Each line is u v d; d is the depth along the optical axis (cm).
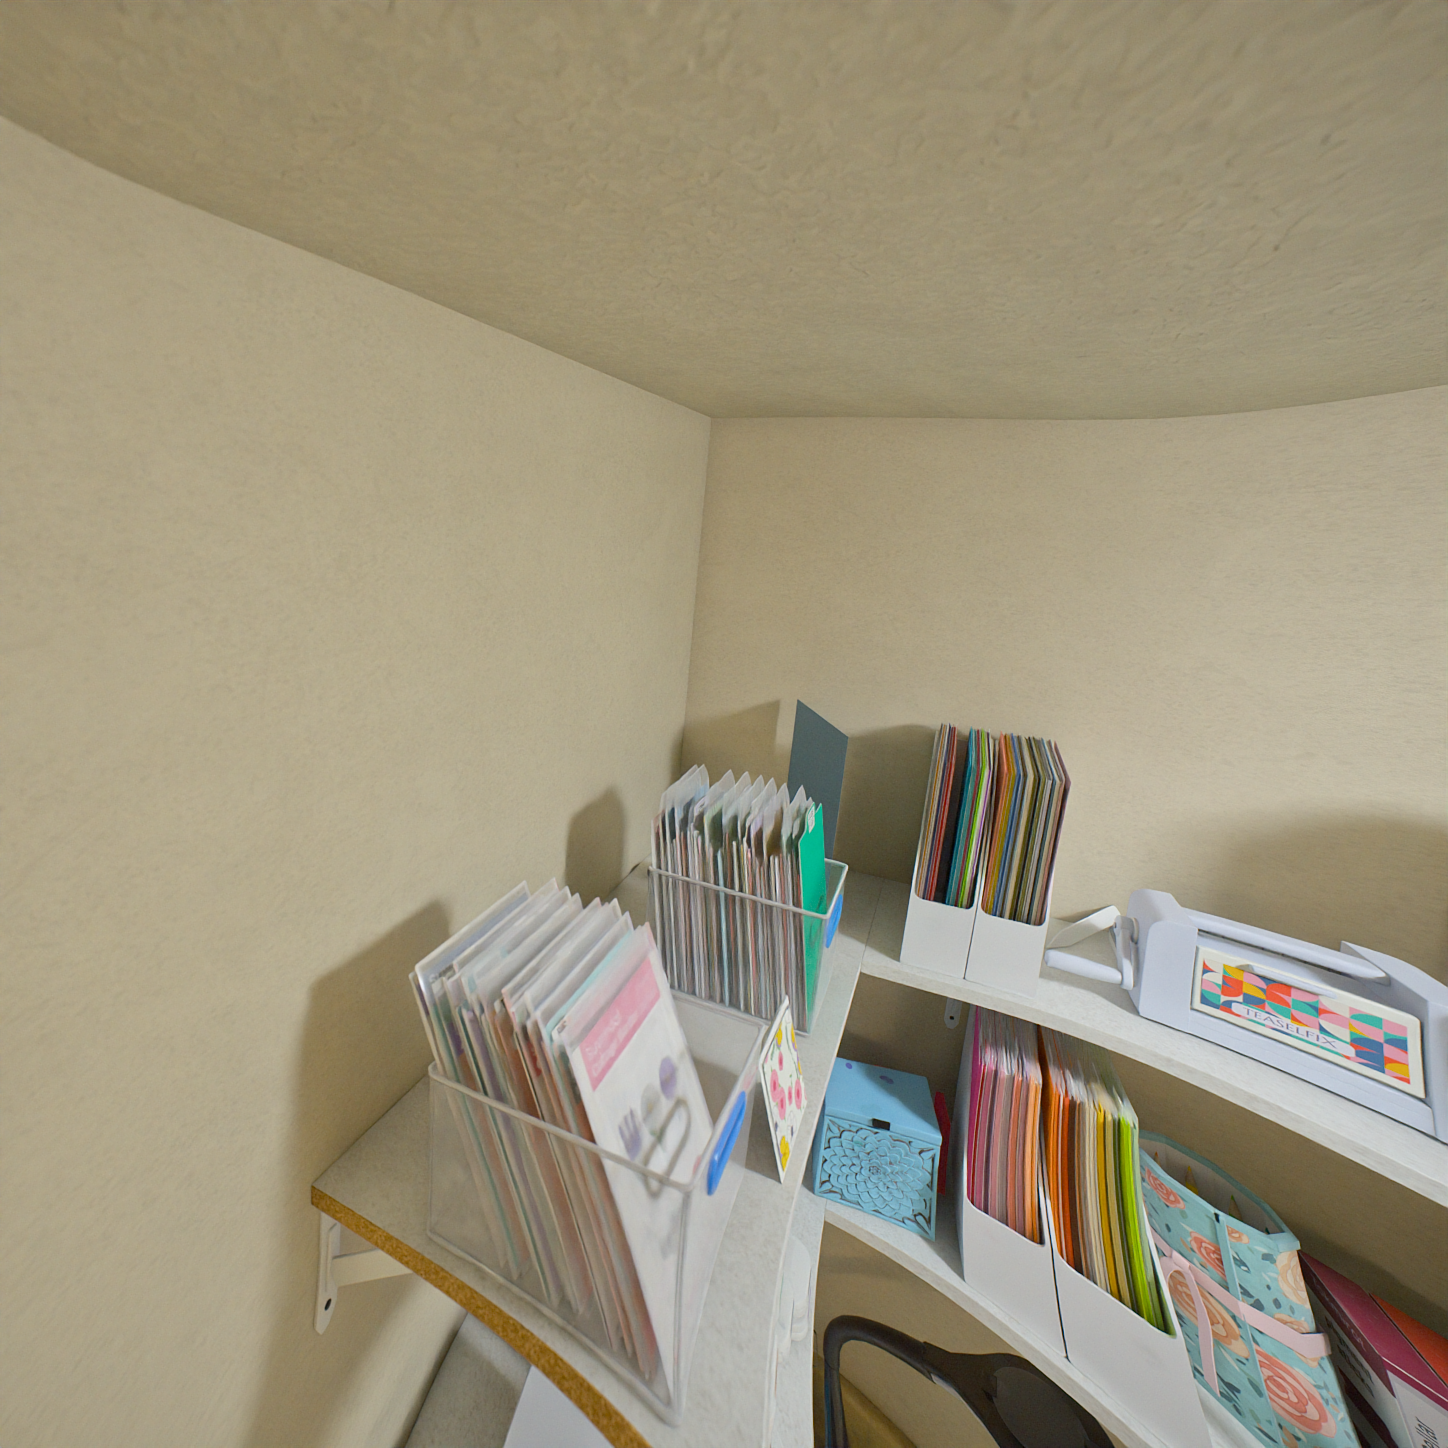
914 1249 106.0
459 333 68.1
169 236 43.4
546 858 97.0
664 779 134.7
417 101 31.3
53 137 37.2
